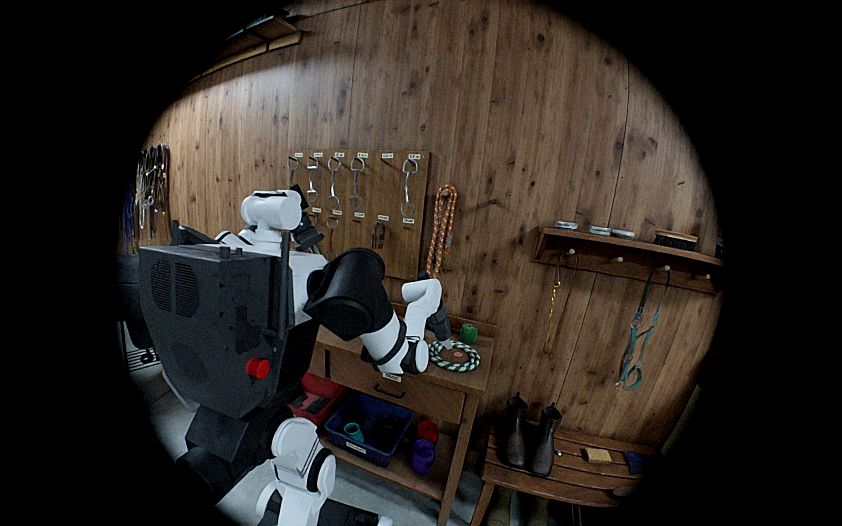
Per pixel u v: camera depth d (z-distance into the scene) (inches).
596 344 44.30
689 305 37.68
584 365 45.74
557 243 42.32
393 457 50.72
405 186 46.83
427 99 44.64
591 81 35.78
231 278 14.08
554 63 36.90
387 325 20.88
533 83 38.70
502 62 39.36
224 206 67.10
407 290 34.40
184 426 56.94
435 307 32.18
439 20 40.60
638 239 38.72
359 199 52.41
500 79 40.13
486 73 40.58
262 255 17.12
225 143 62.48
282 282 16.46
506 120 41.40
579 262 41.80
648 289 37.01
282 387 19.93
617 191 38.32
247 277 15.43
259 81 55.15
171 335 15.00
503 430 47.65
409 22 42.22
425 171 46.91
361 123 49.54
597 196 39.48
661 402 42.08
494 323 49.69
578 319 44.49
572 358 46.22
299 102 52.91
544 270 44.68
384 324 20.60
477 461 58.09
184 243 20.98
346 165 51.72
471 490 52.99
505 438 43.87
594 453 41.84
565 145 39.37
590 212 40.35
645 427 43.90
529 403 50.83
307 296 18.66
